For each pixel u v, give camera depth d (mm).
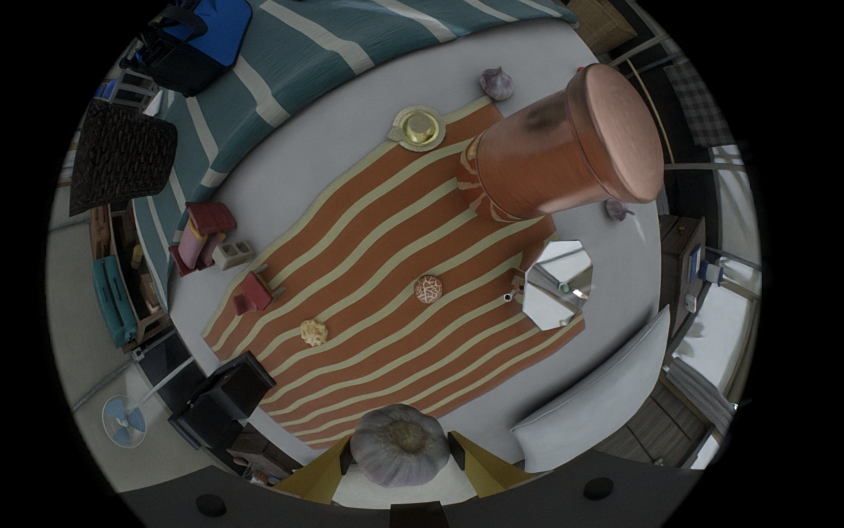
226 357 390
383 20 181
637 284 305
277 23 164
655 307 321
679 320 334
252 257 318
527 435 322
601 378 306
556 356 357
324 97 241
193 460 618
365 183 280
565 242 231
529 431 324
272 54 198
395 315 335
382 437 85
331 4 158
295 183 283
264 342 365
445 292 322
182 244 230
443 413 400
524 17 136
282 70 213
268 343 365
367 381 378
